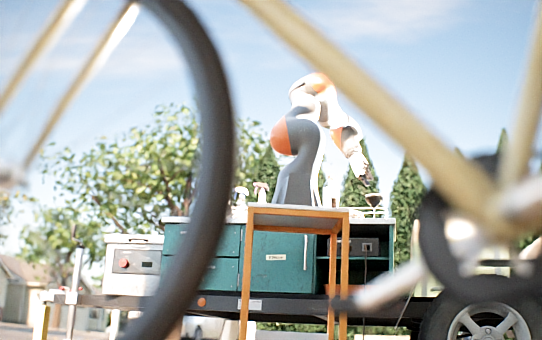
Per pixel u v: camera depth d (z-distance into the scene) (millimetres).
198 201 625
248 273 2138
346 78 619
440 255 604
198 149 647
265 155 10414
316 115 2612
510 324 2311
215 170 623
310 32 645
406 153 594
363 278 3107
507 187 553
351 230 2901
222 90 652
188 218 623
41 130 764
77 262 3458
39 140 761
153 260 3234
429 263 604
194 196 630
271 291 2750
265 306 2734
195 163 11503
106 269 3286
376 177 9964
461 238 622
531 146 562
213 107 648
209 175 627
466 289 587
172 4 704
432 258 605
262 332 2139
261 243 2832
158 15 715
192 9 702
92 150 11093
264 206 2216
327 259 2781
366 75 617
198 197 627
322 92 2752
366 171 2923
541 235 586
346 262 2166
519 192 487
